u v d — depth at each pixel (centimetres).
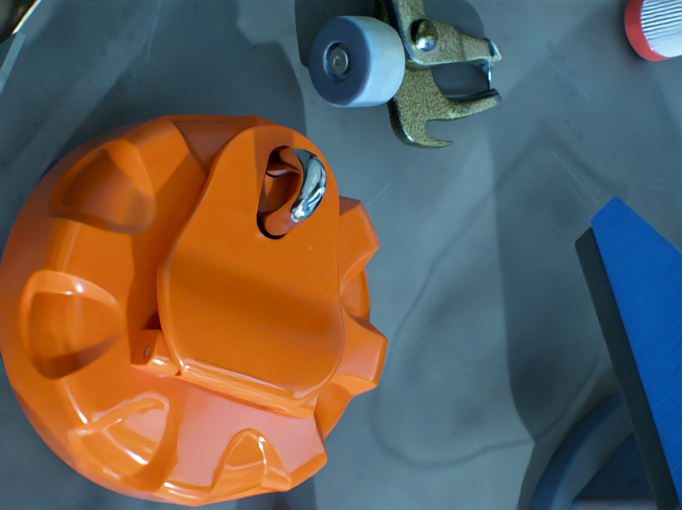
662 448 7.9
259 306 48.6
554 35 64.3
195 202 48.4
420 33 57.0
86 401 46.7
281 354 48.6
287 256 49.8
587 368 64.2
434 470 59.4
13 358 48.7
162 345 46.8
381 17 57.4
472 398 60.7
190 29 54.5
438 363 59.8
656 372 8.3
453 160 60.8
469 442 60.5
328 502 56.6
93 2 52.4
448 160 60.7
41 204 48.8
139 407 47.8
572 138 64.5
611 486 58.1
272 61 56.4
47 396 47.5
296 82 56.9
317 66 56.2
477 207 61.4
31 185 50.7
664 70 68.0
